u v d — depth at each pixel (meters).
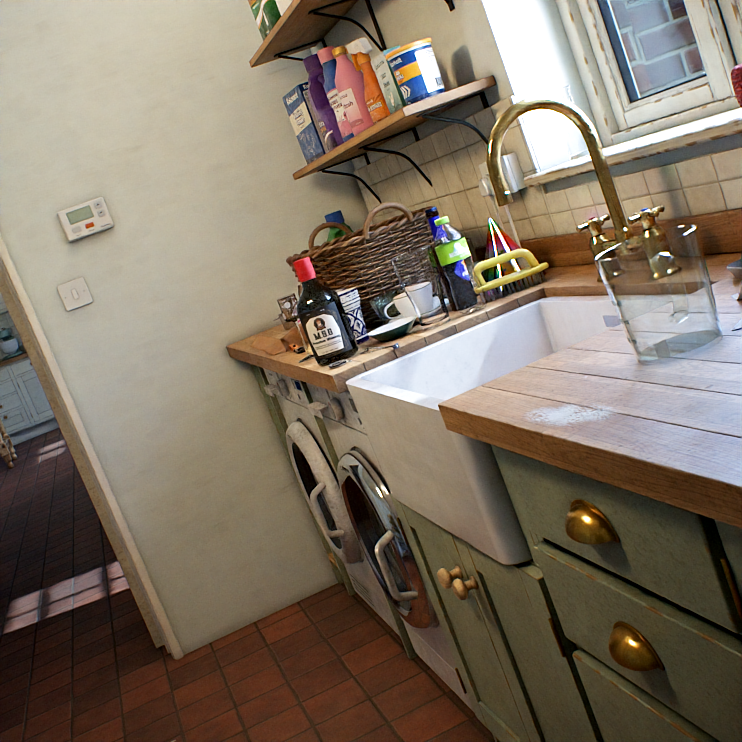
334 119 2.939
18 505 7.424
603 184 1.771
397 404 1.654
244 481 3.418
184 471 3.363
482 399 1.331
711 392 1.008
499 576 1.572
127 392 3.299
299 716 2.679
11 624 4.499
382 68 2.430
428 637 2.488
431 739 2.336
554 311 2.005
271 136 3.373
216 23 3.304
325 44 3.220
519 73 2.204
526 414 1.180
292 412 3.067
